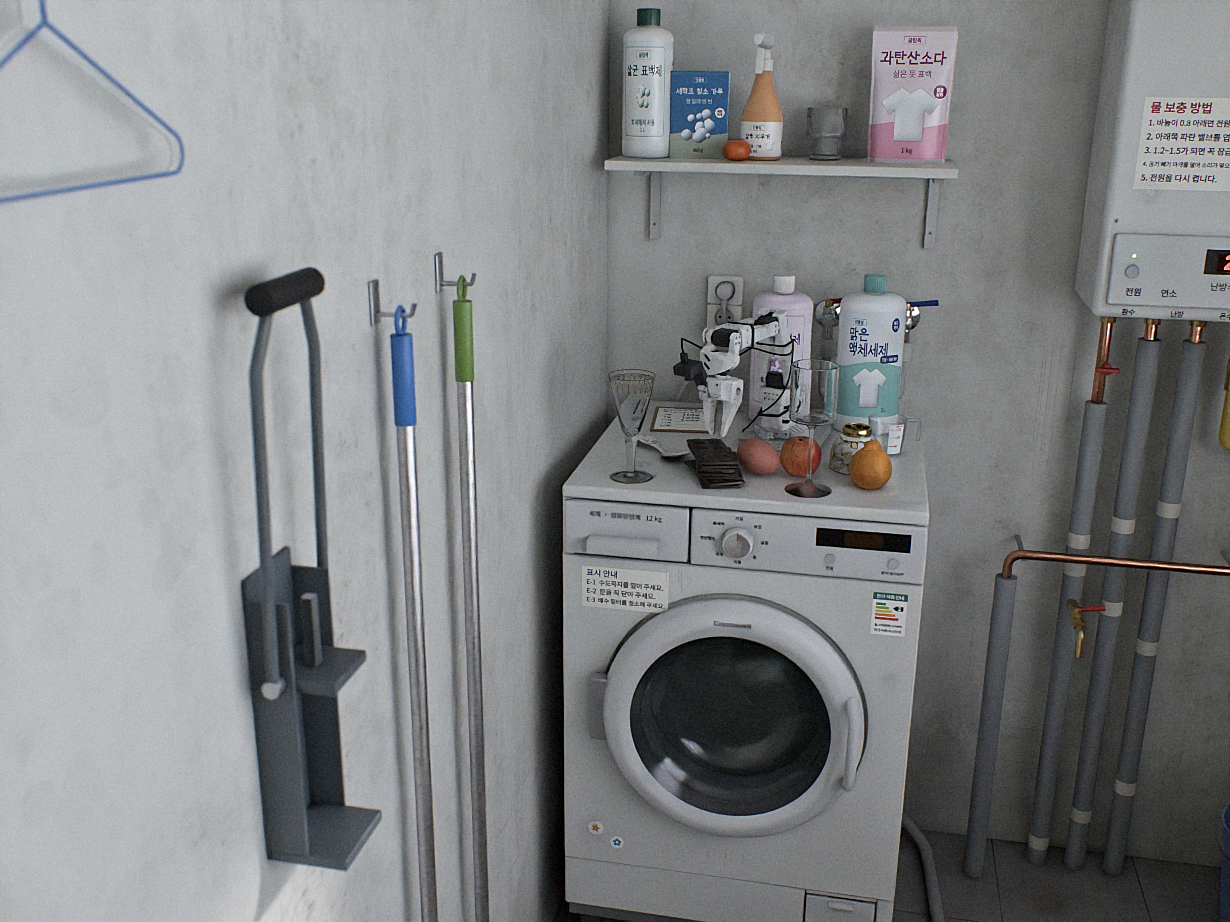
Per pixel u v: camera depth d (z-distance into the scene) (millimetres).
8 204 777
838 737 2015
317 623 1157
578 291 2307
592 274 2413
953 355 2456
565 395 2265
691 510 2152
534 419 2062
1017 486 2509
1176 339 2359
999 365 2443
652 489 2013
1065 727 2646
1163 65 2009
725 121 2297
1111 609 2463
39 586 833
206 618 1053
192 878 1061
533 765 2224
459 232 1623
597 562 2062
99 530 895
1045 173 2318
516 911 2178
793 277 2309
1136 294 2116
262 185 1095
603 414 2609
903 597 1966
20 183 786
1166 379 2385
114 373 899
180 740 1025
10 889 826
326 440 1264
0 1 757
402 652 1525
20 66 779
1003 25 2256
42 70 799
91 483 881
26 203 793
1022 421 2467
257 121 1079
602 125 2407
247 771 1146
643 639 2041
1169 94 2020
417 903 1648
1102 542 2508
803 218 2437
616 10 2391
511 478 1950
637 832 2208
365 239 1325
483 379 1771
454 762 1764
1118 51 2079
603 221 2477
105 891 934
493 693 1936
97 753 912
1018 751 2686
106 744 922
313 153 1189
